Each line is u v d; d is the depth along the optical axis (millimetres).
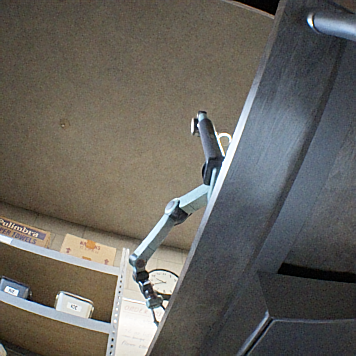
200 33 2173
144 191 2659
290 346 719
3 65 2220
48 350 1538
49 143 2485
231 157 656
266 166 705
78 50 2206
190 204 1139
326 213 757
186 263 789
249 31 2164
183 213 1180
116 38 2180
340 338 729
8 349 1506
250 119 663
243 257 804
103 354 1526
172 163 2564
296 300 718
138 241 2815
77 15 2101
